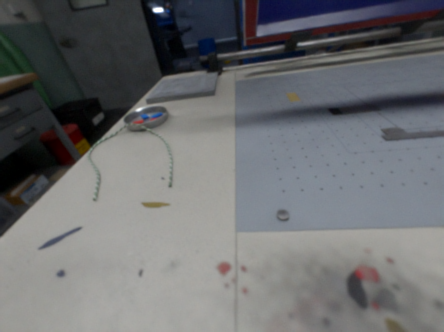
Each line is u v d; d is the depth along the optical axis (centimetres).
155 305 15.3
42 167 189.0
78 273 18.3
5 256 20.9
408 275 14.5
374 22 47.3
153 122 40.0
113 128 43.6
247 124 36.2
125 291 16.5
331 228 18.2
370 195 20.4
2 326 15.7
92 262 19.0
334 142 28.3
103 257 19.2
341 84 44.9
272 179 24.2
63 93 217.1
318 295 14.3
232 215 20.9
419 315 12.7
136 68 232.5
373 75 46.4
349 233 17.6
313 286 14.7
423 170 22.0
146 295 16.0
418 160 23.3
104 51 218.6
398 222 17.8
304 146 28.6
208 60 64.6
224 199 22.8
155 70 236.5
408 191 20.2
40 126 132.2
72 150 155.8
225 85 56.5
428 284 14.0
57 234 22.3
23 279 18.6
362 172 23.1
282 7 40.8
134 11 202.9
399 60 52.1
